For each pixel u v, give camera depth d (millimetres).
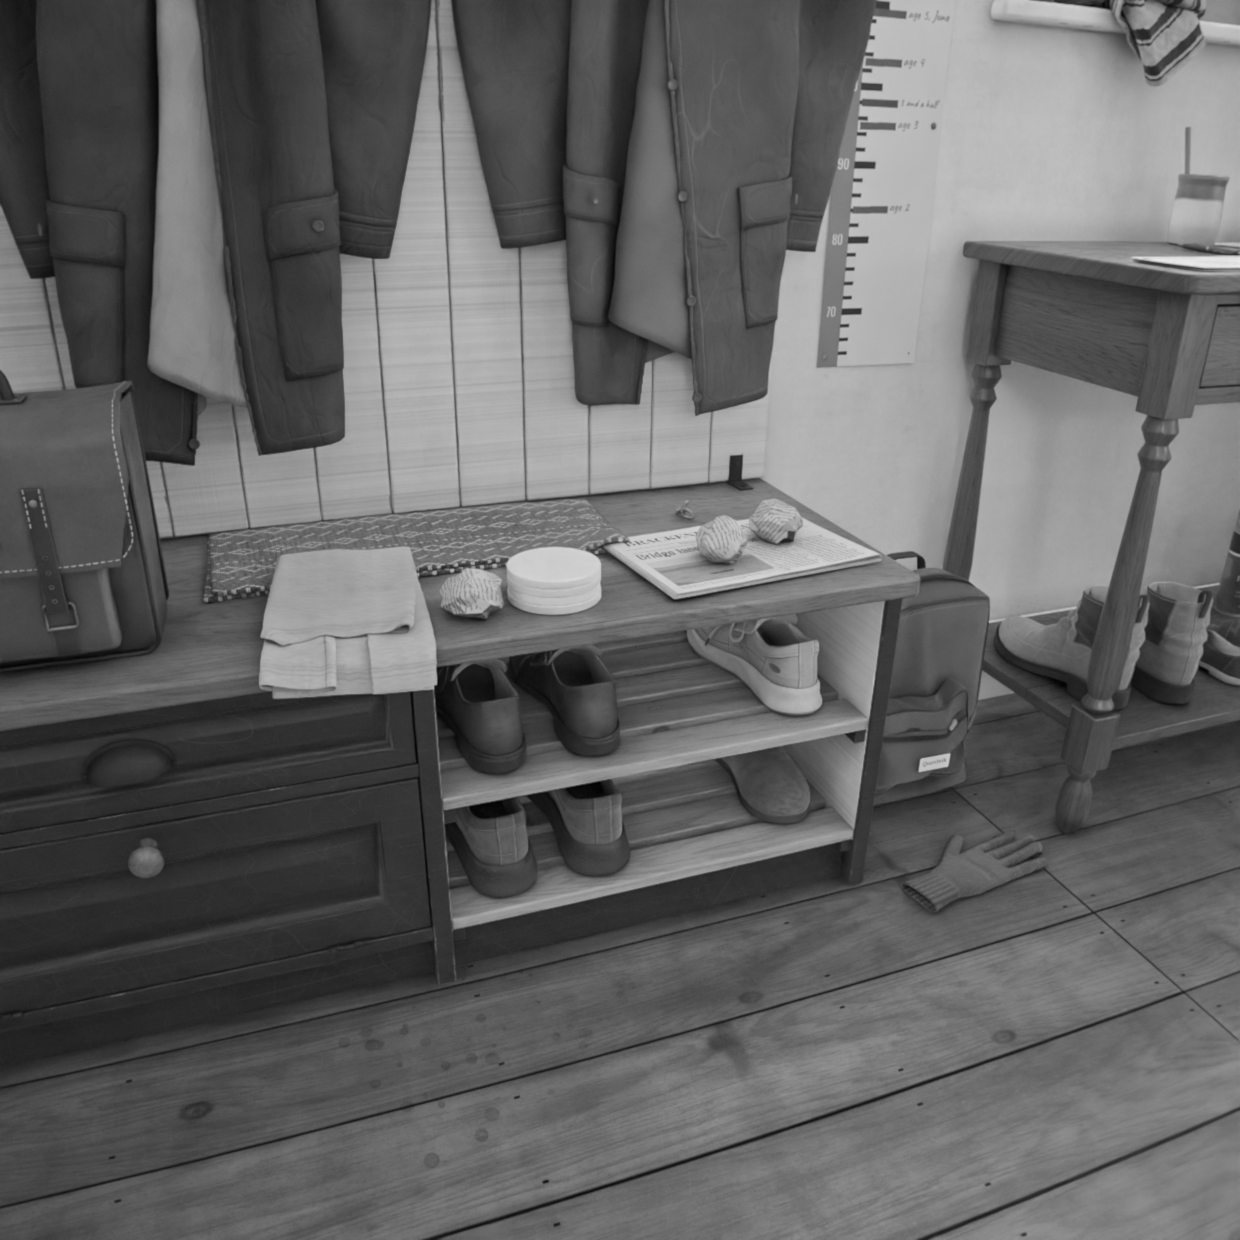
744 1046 1143
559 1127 1043
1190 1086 1085
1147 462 1266
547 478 1421
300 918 1118
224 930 1095
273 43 1027
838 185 1404
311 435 1208
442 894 1168
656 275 1257
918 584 1196
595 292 1254
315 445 1211
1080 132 1500
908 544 1700
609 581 1172
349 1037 1147
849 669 1319
